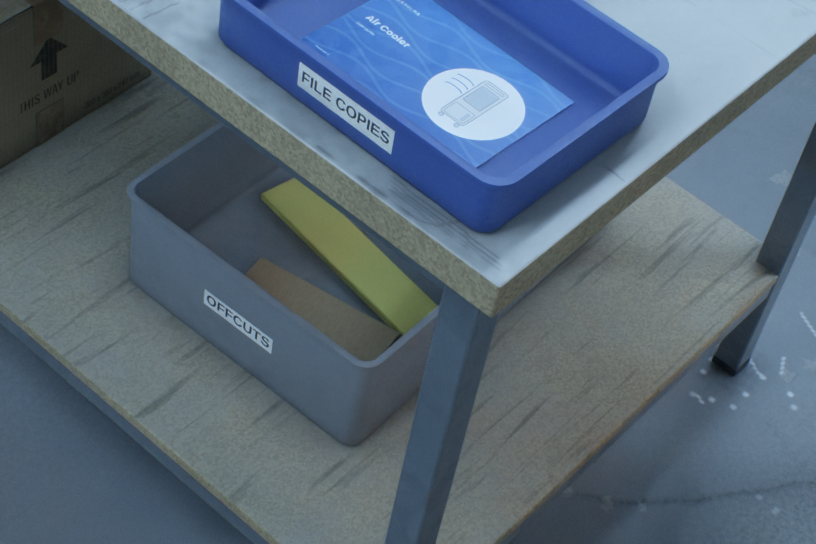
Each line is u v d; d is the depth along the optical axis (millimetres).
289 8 1530
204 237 2184
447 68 1503
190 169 2097
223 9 1460
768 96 2897
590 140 1422
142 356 2044
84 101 2283
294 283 2135
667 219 2338
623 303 2219
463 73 1502
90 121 2301
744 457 2359
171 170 2061
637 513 2268
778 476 2345
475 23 1555
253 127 1460
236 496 1929
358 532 1921
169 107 2342
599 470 2307
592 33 1502
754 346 2445
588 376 2126
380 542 1916
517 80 1506
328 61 1396
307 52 1400
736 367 2442
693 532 2260
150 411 1991
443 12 1555
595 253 2273
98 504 2154
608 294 2226
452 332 1470
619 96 1513
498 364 2118
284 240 2201
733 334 2411
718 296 2253
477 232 1381
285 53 1430
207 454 1962
